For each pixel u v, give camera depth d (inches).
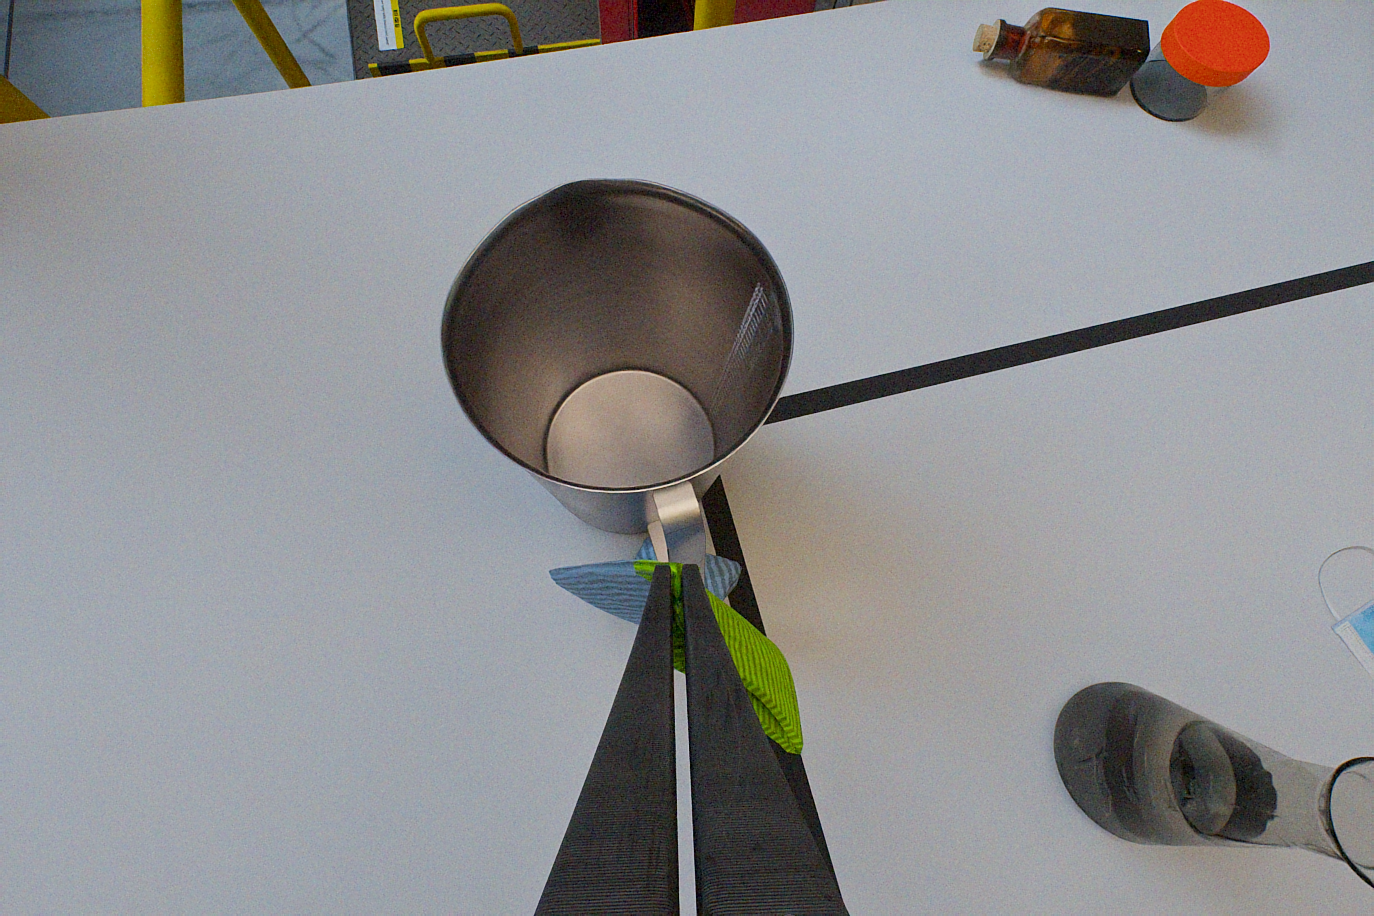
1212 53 18.66
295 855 13.19
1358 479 17.03
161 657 14.15
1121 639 15.43
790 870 3.09
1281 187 19.81
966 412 16.99
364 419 16.02
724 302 12.33
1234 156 20.09
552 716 14.22
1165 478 16.74
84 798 13.31
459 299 9.90
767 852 3.18
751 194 18.70
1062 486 16.52
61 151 17.81
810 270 18.04
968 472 16.49
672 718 4.10
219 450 15.59
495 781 13.77
